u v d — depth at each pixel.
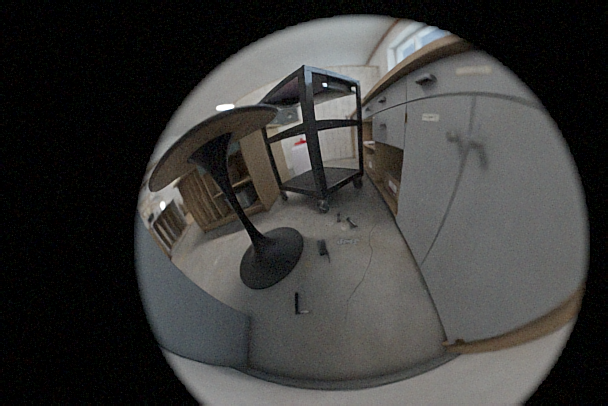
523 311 0.095
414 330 0.441
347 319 0.492
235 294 0.534
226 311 0.322
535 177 0.062
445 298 0.361
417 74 0.169
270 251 0.673
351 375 0.333
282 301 0.539
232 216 1.025
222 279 0.593
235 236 0.904
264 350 0.362
